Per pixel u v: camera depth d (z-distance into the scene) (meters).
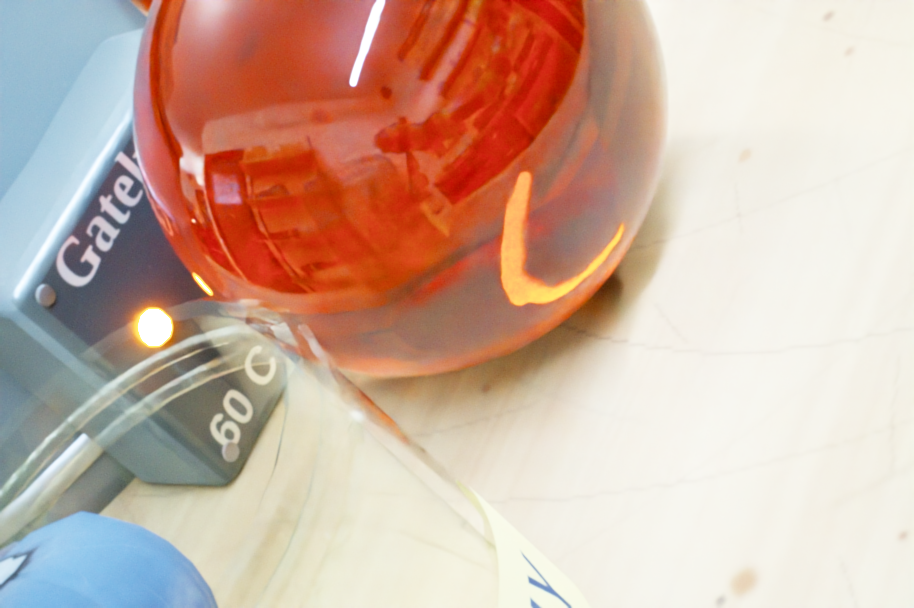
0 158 0.352
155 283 0.346
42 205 0.339
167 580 0.124
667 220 0.328
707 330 0.303
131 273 0.342
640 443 0.296
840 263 0.294
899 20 0.323
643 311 0.316
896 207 0.294
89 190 0.337
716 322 0.303
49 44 0.366
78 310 0.334
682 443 0.290
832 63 0.327
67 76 0.367
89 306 0.336
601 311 0.323
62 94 0.364
